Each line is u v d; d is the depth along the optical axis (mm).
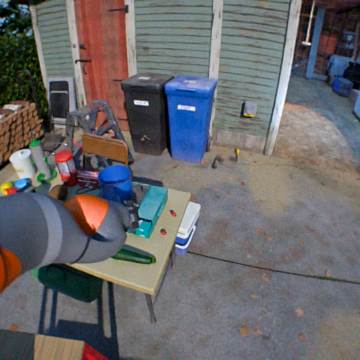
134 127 2700
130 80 2350
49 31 2808
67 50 2922
